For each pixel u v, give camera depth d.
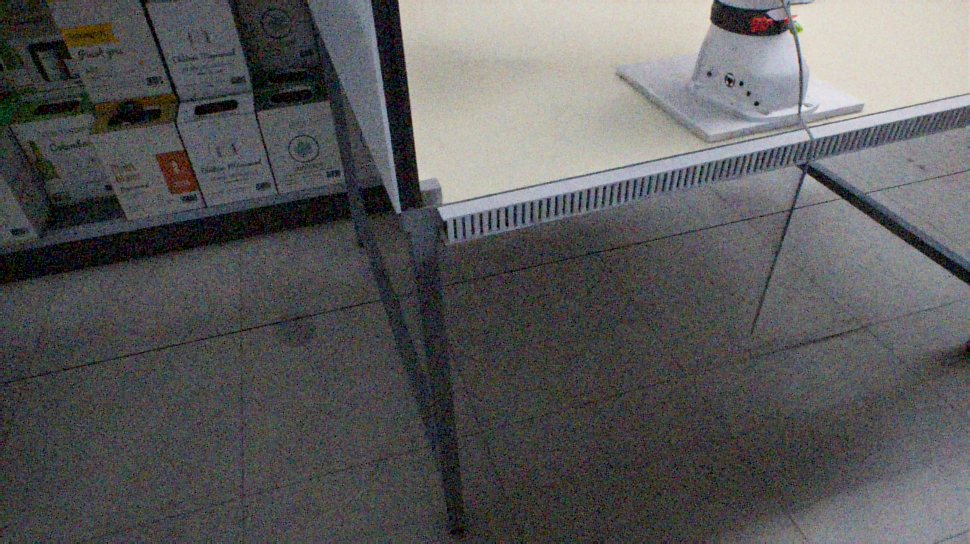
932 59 1.211
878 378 1.753
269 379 1.810
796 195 1.018
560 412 1.692
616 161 0.946
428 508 1.488
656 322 1.946
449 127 1.046
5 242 2.041
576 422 1.666
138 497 1.530
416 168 0.822
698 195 2.485
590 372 1.798
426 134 1.029
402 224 0.871
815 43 1.290
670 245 2.242
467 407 1.714
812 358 1.816
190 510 1.500
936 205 2.389
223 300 2.079
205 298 2.089
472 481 1.540
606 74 1.197
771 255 2.184
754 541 1.406
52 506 1.518
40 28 2.033
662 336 1.899
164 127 1.997
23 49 2.053
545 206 0.894
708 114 1.023
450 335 1.926
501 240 2.292
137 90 2.070
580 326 1.941
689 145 0.978
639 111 1.073
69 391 1.795
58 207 2.221
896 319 1.928
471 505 1.491
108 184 2.225
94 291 2.132
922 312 1.949
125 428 1.690
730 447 1.595
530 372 1.804
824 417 1.657
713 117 1.014
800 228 2.300
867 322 1.922
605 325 1.942
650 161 0.948
